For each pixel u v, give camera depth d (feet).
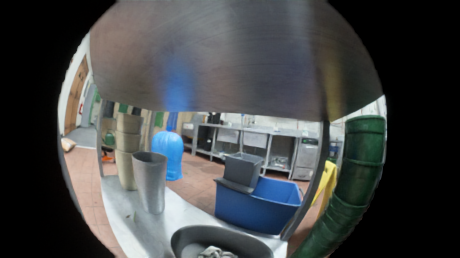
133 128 1.637
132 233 0.526
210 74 0.610
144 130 6.730
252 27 0.222
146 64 0.467
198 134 9.471
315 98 0.550
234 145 9.426
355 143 0.415
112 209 0.680
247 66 0.468
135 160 1.130
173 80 0.728
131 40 0.226
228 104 1.249
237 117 9.585
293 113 1.051
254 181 2.132
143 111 6.479
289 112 1.056
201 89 0.885
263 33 0.237
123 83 0.709
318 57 0.223
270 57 0.355
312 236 0.418
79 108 3.157
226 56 0.416
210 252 0.638
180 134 10.025
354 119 0.439
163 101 1.478
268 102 0.923
